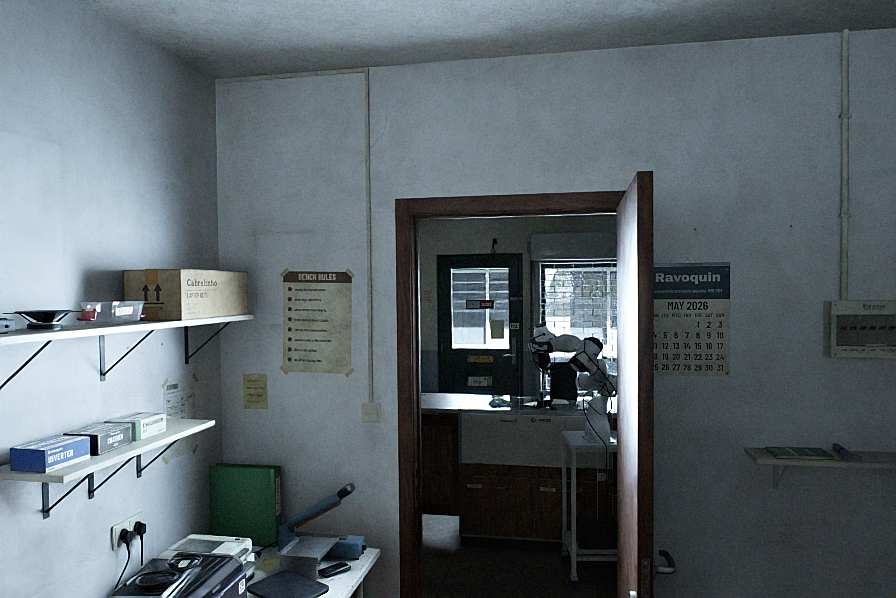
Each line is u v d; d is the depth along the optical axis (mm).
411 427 2638
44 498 1862
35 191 1840
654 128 2439
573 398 4629
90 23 2051
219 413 2792
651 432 1654
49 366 1887
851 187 2318
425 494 4705
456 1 2039
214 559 1911
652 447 1655
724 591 2440
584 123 2487
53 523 1897
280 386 2755
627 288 1956
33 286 1832
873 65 2293
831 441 2355
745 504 2417
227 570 1859
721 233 2406
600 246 6701
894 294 2302
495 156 2555
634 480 1746
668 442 2463
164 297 2134
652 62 2434
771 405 2390
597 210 2529
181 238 2527
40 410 1854
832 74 2319
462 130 2576
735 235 2397
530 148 2528
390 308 2654
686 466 2453
